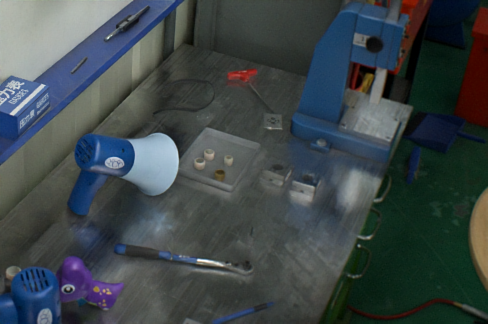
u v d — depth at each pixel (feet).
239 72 7.506
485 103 11.332
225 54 8.750
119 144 5.700
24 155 6.150
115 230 5.753
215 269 5.419
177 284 5.300
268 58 8.498
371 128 6.505
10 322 4.378
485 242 4.502
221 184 6.114
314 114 6.706
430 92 12.314
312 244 5.622
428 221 9.754
